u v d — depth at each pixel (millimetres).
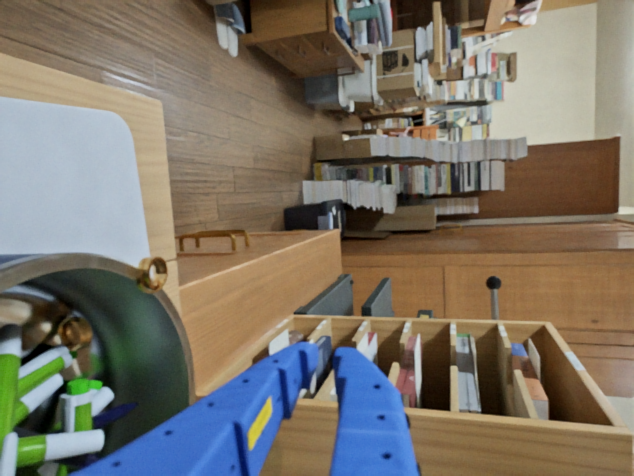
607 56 4754
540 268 2162
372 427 81
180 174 1743
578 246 2209
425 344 775
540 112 5353
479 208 3819
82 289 287
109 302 297
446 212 3674
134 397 329
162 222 438
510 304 2221
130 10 1495
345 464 72
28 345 279
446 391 774
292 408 107
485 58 5121
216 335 590
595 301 2111
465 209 3628
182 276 598
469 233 3138
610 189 3524
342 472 70
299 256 916
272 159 2647
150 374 324
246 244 929
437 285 2312
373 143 3425
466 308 2284
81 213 341
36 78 309
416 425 452
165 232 442
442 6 4313
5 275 187
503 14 3794
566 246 2231
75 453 230
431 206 3394
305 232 1208
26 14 1130
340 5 2211
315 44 2360
